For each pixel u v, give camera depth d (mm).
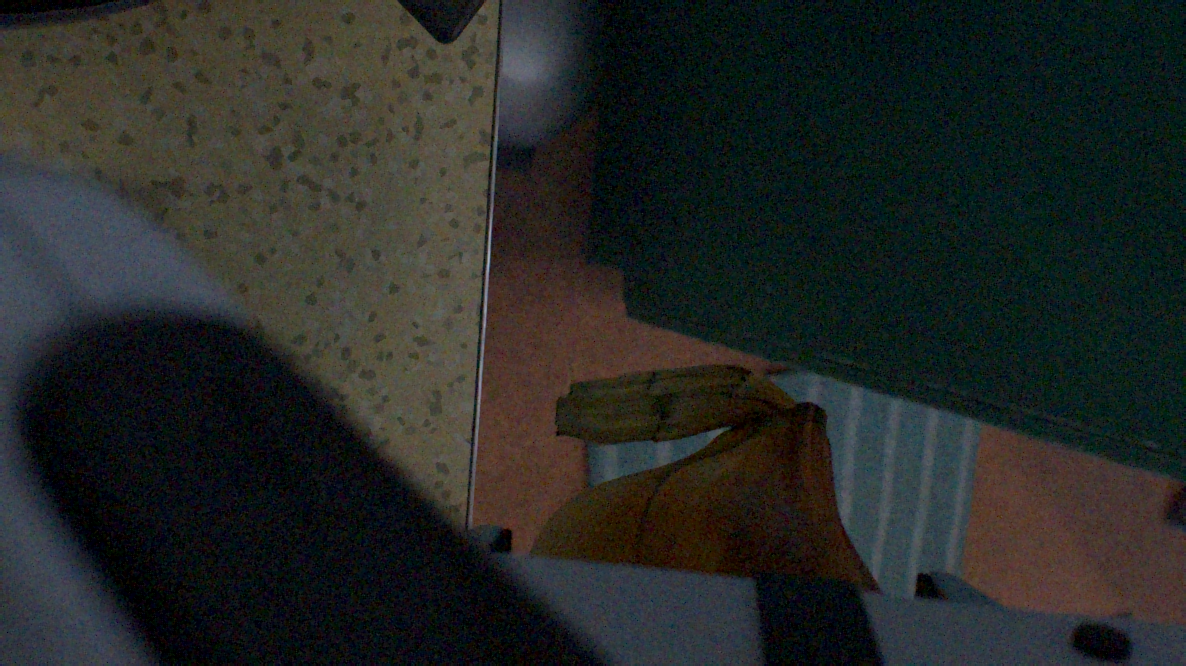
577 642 51
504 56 938
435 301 297
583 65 988
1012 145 865
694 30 1192
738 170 1136
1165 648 121
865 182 992
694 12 1191
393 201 285
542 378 1391
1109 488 2170
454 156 292
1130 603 2303
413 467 303
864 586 180
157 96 250
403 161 284
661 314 1257
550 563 133
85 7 217
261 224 268
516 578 52
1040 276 847
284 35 262
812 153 1046
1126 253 788
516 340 1359
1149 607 2352
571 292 1390
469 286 302
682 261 1218
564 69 973
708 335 1186
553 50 961
